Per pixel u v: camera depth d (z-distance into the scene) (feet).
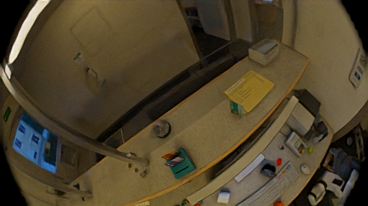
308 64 1.495
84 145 0.728
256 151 0.976
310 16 0.739
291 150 1.691
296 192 1.112
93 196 1.359
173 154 1.284
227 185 1.883
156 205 2.014
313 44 1.090
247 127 1.322
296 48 1.591
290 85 1.343
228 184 1.888
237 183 1.833
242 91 1.585
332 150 0.549
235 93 1.610
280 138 1.950
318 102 1.492
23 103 0.201
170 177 1.297
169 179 1.284
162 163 1.440
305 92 1.775
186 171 1.197
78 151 5.399
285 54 1.676
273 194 1.338
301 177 1.242
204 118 1.609
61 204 1.248
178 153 1.333
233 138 1.318
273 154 1.849
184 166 1.238
